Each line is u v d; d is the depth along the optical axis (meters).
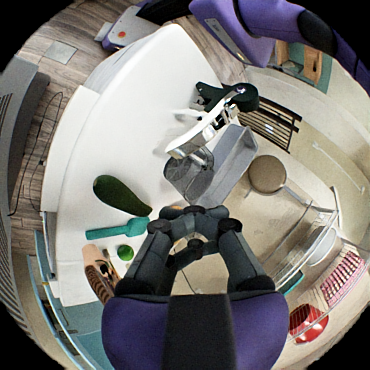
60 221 0.211
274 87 1.316
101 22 0.280
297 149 1.467
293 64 1.351
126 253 0.383
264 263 0.694
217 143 0.419
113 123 0.193
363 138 0.500
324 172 1.224
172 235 0.097
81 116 0.158
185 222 0.104
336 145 1.102
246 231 0.792
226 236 0.085
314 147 1.322
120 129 0.208
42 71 0.272
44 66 0.257
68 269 0.288
